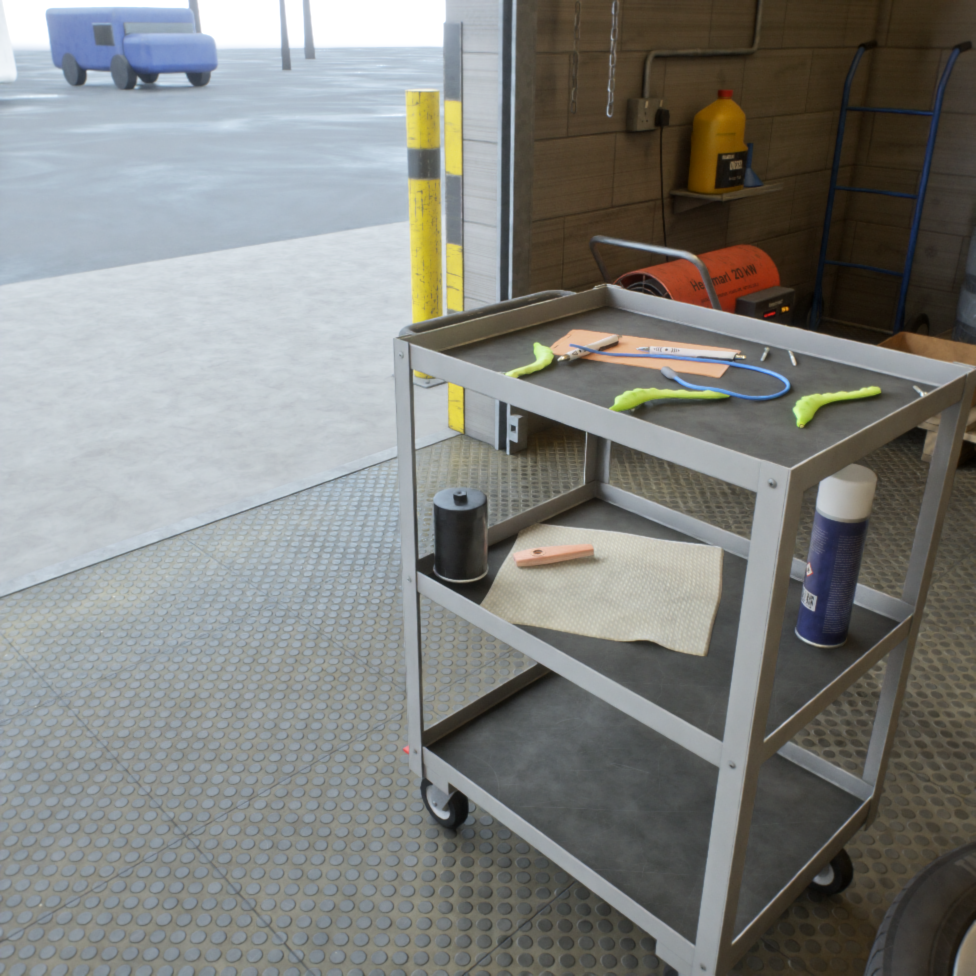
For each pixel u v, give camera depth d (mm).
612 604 1341
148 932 1411
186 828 1594
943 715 1866
